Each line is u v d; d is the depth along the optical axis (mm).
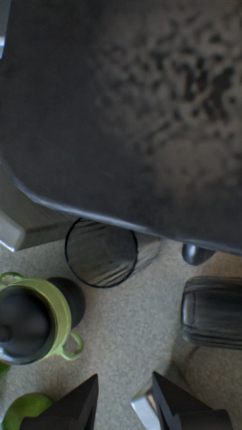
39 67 226
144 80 212
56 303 475
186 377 540
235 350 523
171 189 212
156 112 212
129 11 212
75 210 226
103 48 217
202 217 209
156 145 212
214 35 203
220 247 209
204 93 205
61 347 487
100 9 216
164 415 246
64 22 221
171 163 211
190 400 238
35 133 228
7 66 231
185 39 206
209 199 207
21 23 227
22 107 230
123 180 218
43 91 226
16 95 230
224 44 202
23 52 228
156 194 214
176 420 215
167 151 211
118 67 215
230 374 526
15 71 229
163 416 256
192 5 204
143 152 214
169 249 537
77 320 537
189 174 209
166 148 211
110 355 564
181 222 211
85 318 570
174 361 543
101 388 570
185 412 227
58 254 575
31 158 230
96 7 216
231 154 204
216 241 208
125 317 556
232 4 200
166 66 209
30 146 230
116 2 214
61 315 475
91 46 218
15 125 231
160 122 211
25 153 231
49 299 469
